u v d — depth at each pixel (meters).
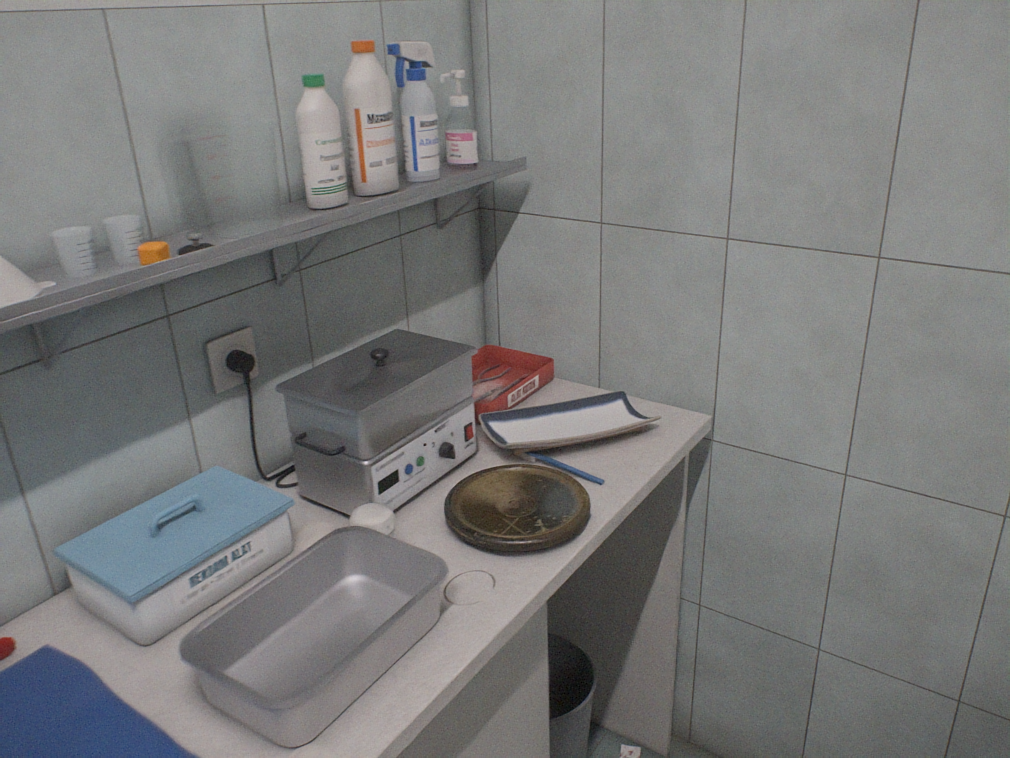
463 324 1.784
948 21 1.166
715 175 1.434
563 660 1.844
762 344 1.495
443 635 1.032
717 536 1.699
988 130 1.185
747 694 1.802
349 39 1.359
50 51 0.984
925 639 1.519
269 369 1.364
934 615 1.493
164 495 1.187
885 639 1.565
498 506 1.256
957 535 1.417
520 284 1.756
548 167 1.617
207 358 1.257
